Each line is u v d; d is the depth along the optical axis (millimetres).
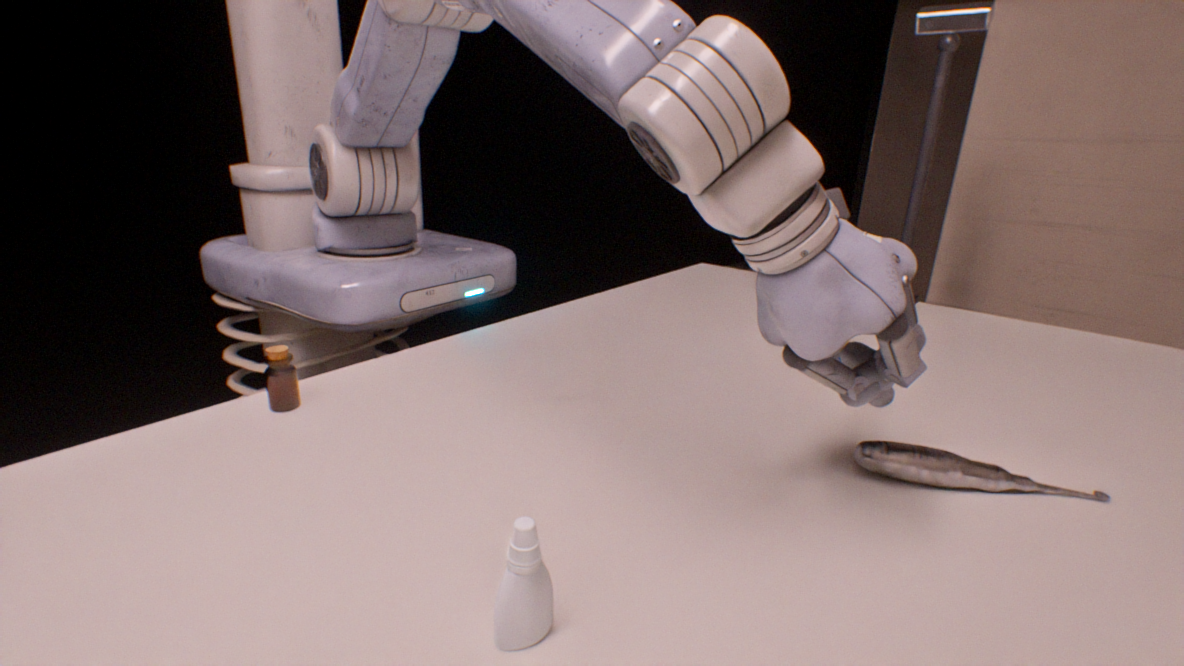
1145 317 1119
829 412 568
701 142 308
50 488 409
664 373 645
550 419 533
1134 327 1132
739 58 300
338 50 837
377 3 564
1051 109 1135
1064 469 482
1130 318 1133
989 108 1194
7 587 323
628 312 860
